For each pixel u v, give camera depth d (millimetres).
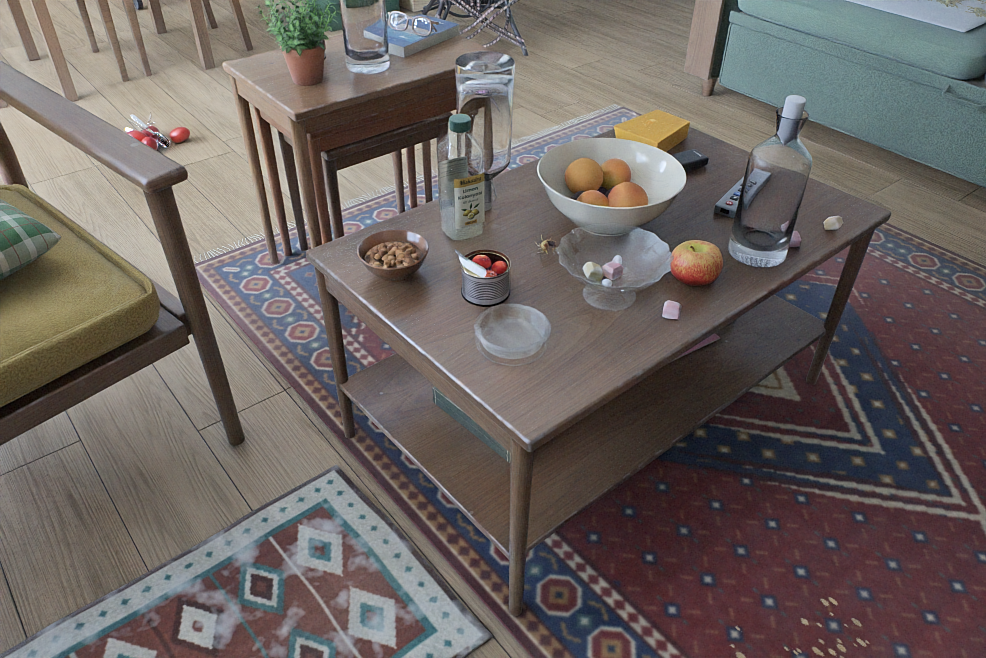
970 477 1482
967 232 2171
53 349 1169
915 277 1990
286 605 1274
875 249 2089
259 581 1308
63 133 1272
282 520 1401
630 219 1251
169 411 1619
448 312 1171
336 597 1285
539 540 1194
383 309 1176
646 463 1318
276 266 2016
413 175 2178
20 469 1497
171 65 3113
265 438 1562
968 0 2349
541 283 1229
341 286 1236
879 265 2031
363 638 1230
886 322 1847
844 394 1656
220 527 1396
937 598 1284
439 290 1214
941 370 1717
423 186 2345
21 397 1201
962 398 1649
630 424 1379
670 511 1418
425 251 1226
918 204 2289
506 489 1265
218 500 1442
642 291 1214
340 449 1540
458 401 1094
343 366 1434
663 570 1322
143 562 1341
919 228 2186
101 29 3439
